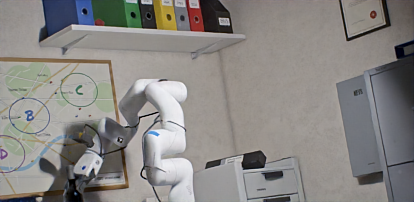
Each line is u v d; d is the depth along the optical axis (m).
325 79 3.903
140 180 3.932
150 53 4.136
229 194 3.691
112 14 3.821
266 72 4.184
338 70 3.845
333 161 3.876
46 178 3.594
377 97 2.917
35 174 3.564
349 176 3.808
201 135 4.236
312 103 3.964
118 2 3.784
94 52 3.919
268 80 4.175
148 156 3.036
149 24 3.817
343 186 3.835
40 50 3.731
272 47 4.150
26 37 3.699
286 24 4.078
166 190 4.018
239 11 4.319
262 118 4.210
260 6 4.207
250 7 4.259
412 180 2.817
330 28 3.875
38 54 3.720
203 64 4.350
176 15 3.936
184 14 3.970
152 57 4.139
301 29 4.007
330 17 3.874
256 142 4.244
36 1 3.773
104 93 3.885
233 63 4.359
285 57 4.087
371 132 3.605
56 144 3.661
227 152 4.326
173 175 3.043
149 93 3.103
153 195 3.962
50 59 3.736
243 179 3.675
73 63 3.810
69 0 3.617
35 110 3.630
